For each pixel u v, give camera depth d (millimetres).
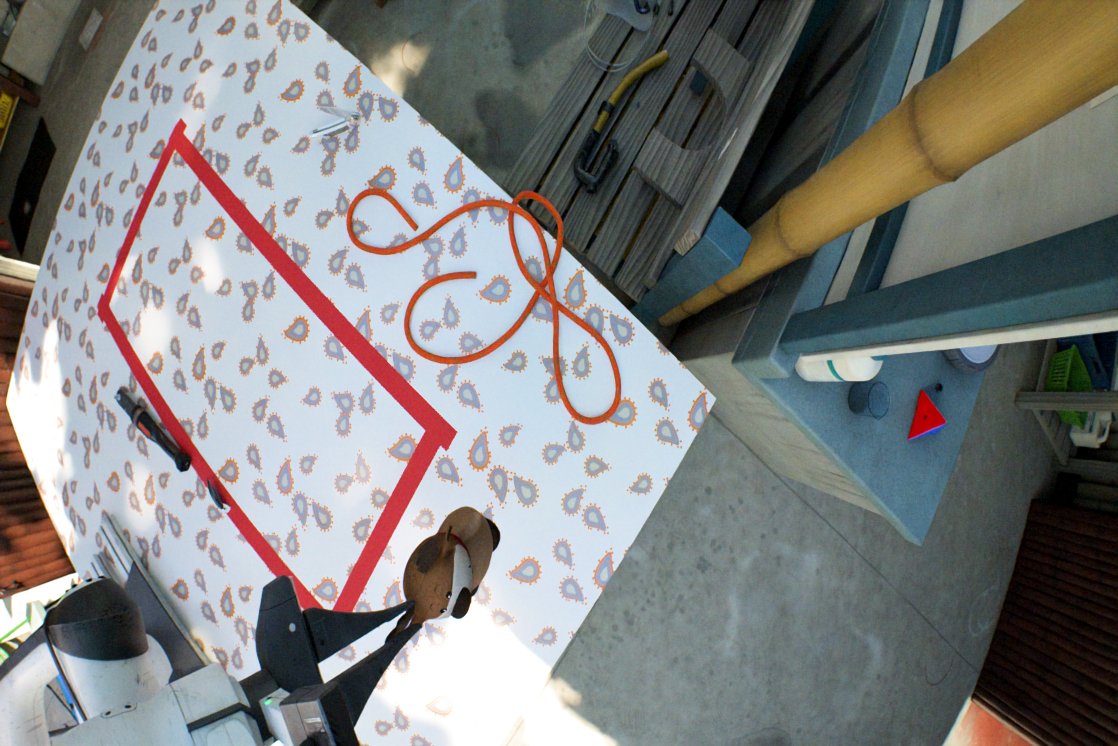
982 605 1704
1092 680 936
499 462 836
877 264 566
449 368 841
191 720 247
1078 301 218
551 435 837
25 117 1805
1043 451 1730
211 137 859
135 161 858
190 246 850
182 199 854
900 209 569
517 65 1788
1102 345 1476
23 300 916
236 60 865
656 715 1697
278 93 861
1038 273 261
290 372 841
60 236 853
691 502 1728
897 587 1712
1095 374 1420
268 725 299
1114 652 852
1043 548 1534
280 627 344
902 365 907
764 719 1694
